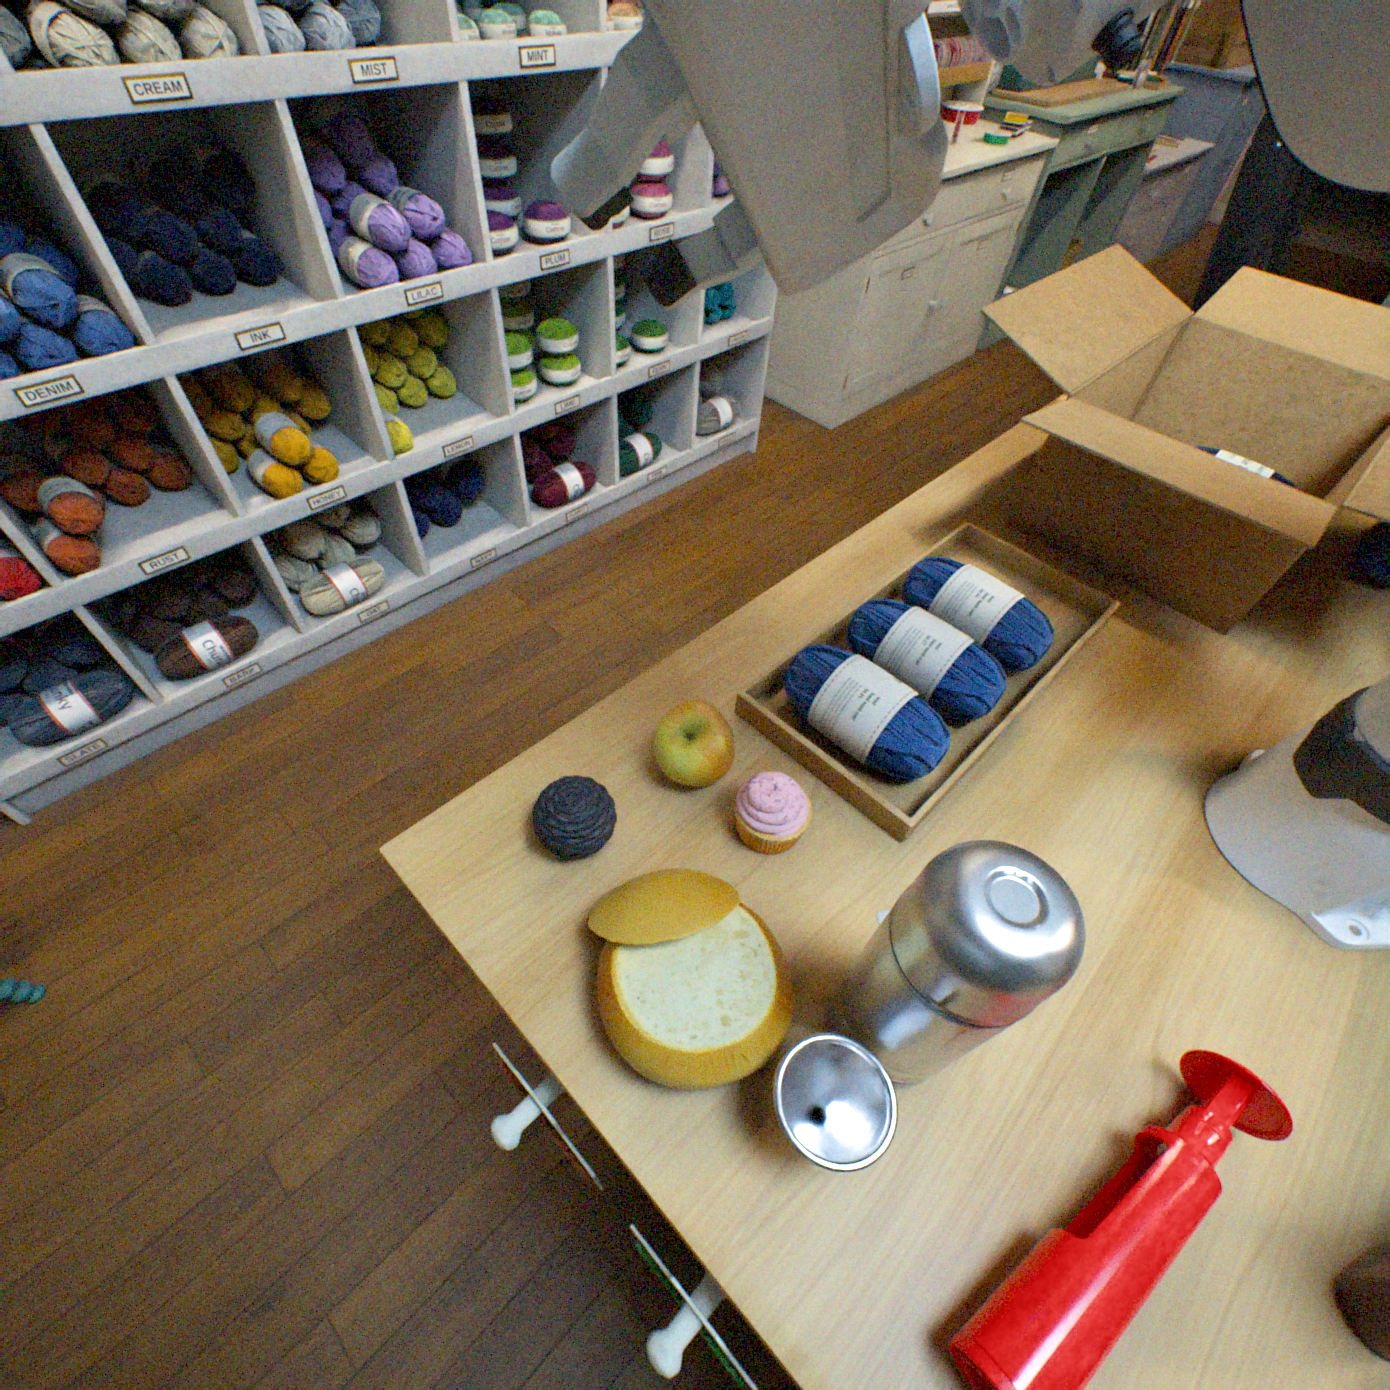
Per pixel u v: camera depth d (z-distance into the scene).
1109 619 0.757
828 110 0.215
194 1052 1.133
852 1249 0.396
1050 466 0.786
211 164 1.157
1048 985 0.296
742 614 0.729
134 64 0.897
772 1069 0.453
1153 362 0.903
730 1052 0.408
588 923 0.473
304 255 1.218
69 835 1.361
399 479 1.503
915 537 0.832
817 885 0.538
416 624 1.780
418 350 1.581
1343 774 0.487
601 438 1.929
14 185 1.109
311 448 1.364
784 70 0.189
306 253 1.208
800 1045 0.400
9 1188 1.008
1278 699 0.693
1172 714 0.673
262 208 1.239
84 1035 1.140
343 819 1.416
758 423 2.318
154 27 0.905
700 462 2.252
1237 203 1.357
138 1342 0.914
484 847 0.543
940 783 0.601
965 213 2.316
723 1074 0.408
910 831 0.556
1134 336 0.826
